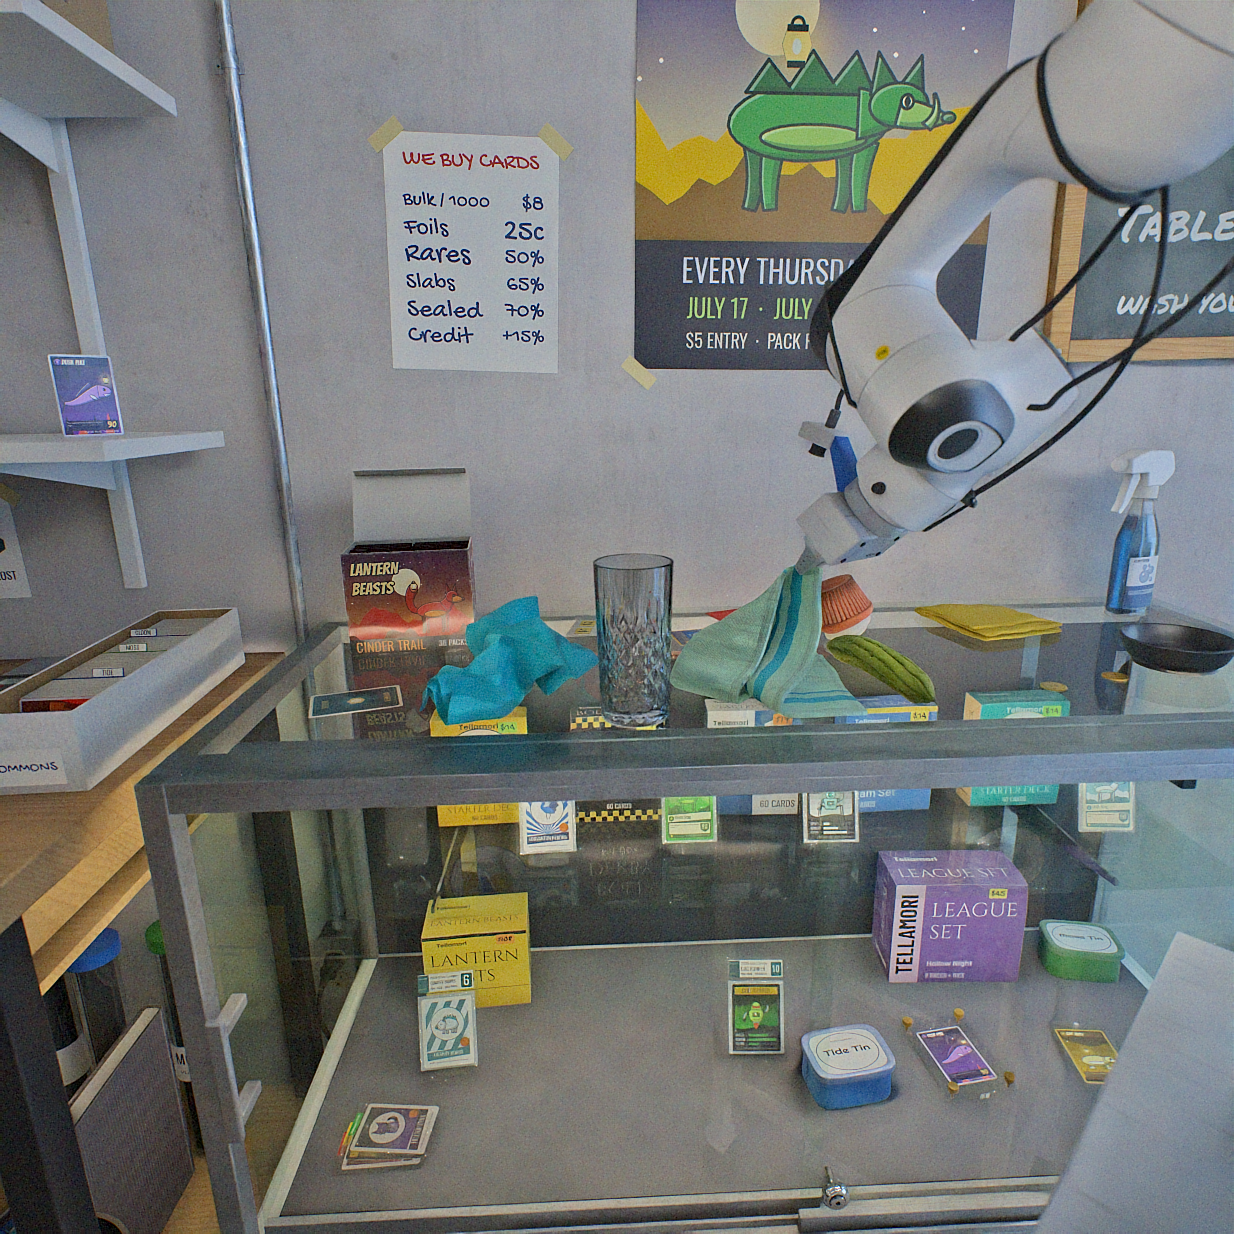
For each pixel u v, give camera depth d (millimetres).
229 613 1042
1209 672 834
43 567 1089
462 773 689
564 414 1066
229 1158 749
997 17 963
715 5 948
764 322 1043
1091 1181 431
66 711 710
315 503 1082
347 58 948
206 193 979
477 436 1068
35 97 864
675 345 1046
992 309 1054
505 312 1028
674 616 1122
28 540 1079
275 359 1032
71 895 779
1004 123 490
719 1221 821
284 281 1009
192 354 1027
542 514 1099
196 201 981
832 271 1031
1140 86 410
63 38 729
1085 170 457
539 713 1154
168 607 1111
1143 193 476
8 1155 650
